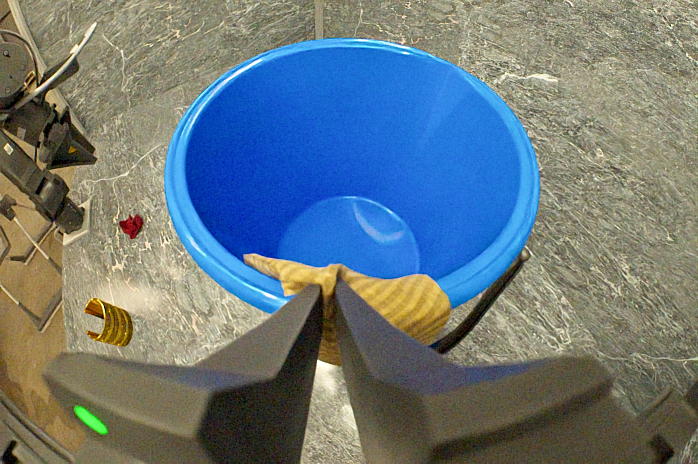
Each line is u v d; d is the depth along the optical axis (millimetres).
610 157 242
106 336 234
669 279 191
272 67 233
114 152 488
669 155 168
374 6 503
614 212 258
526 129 345
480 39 339
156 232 391
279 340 51
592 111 242
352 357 58
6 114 101
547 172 341
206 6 520
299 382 54
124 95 547
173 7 466
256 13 618
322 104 301
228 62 690
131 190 433
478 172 242
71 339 248
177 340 300
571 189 312
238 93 218
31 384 476
